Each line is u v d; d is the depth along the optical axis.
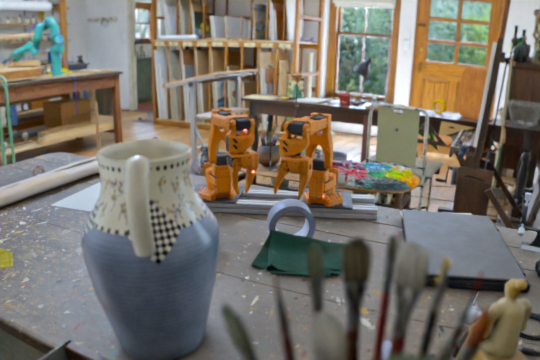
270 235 1.038
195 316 0.648
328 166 1.191
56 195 1.307
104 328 0.717
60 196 1.301
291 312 0.814
